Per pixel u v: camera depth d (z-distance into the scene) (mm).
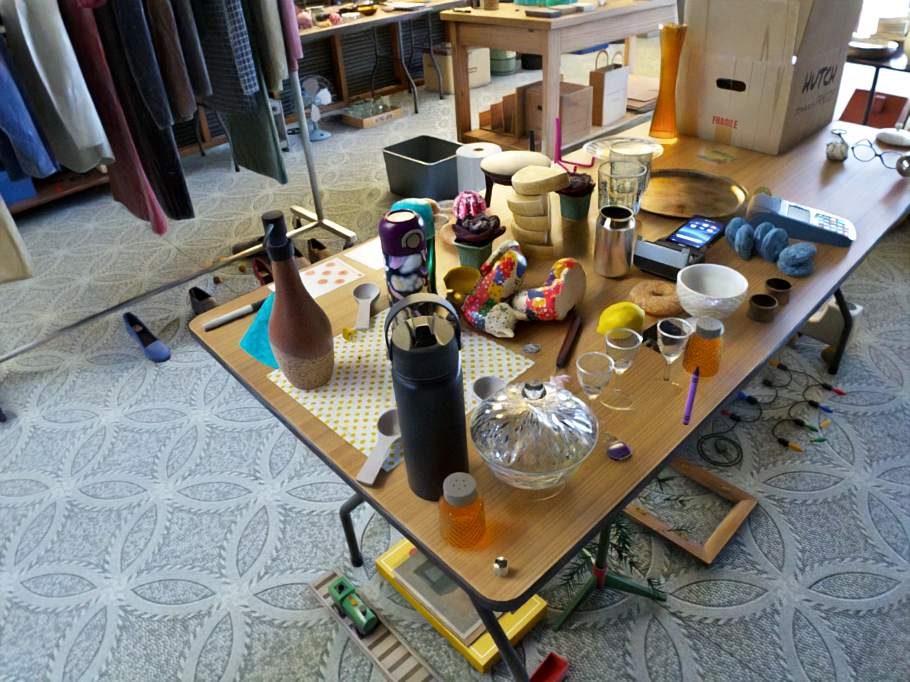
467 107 3530
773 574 1392
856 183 1371
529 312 960
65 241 3272
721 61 1525
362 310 1028
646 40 6672
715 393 826
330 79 4954
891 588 1325
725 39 1488
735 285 921
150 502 1712
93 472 1821
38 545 1602
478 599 615
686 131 1687
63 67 1717
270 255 786
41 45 1670
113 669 1308
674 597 1371
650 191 1379
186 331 2429
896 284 2353
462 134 3577
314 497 1694
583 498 701
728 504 1569
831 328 1942
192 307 2519
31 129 1714
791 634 1269
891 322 2150
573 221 1284
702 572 1417
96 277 2882
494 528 676
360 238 2992
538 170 1146
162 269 2890
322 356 858
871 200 1292
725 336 928
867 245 1130
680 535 1478
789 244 1150
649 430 780
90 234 3318
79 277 2898
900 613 1273
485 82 5319
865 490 1560
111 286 2793
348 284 1136
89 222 3465
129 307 2621
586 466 740
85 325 2527
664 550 1476
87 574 1521
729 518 1508
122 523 1654
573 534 662
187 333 2417
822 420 1783
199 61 2026
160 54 1945
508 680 1250
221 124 3813
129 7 1797
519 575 626
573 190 1221
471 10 3206
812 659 1218
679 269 1008
